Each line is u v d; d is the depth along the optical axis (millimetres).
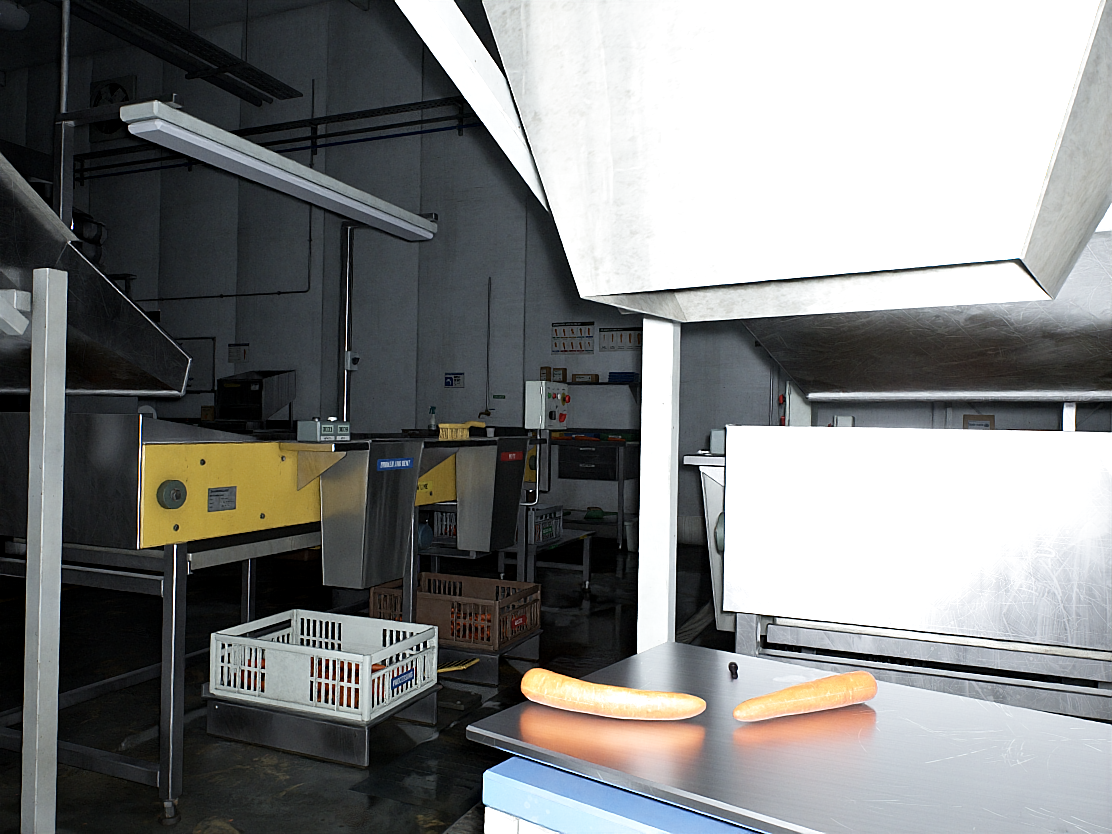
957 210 550
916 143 557
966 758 652
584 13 685
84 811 2125
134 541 1968
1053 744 684
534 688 746
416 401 8227
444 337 8113
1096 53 504
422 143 8238
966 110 537
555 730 694
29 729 1684
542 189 975
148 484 1988
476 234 7991
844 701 755
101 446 2014
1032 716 751
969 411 6329
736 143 629
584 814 642
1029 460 1254
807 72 591
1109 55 516
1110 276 997
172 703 2065
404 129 8321
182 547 2086
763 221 627
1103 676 1380
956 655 1465
